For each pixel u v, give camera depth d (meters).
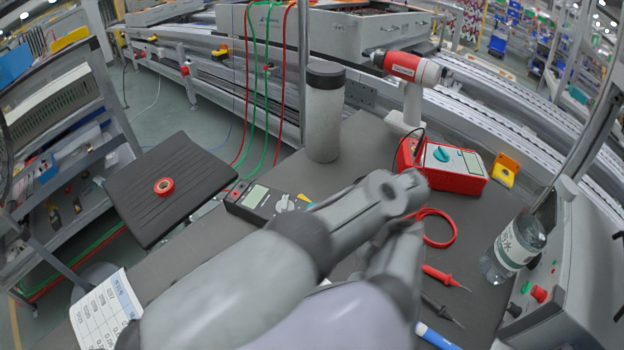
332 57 0.935
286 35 1.030
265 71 1.141
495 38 3.708
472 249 0.354
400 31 0.959
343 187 0.461
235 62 2.465
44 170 0.884
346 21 0.789
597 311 0.124
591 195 0.436
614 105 0.147
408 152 0.448
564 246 0.197
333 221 0.069
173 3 2.300
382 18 0.813
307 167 0.500
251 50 1.234
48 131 1.008
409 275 0.065
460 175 0.404
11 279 0.743
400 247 0.080
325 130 0.447
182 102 2.337
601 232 0.193
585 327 0.121
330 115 0.425
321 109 0.417
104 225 1.341
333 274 0.349
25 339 0.766
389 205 0.077
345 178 0.476
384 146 0.539
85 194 1.106
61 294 1.005
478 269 0.328
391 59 0.431
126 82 3.023
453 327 0.275
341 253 0.067
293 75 1.129
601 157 0.575
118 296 0.322
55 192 1.151
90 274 1.070
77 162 0.911
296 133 1.365
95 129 1.179
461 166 0.419
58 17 1.233
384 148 0.534
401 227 0.093
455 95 0.804
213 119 2.059
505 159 0.608
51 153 0.988
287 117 1.467
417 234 0.089
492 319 0.269
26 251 0.833
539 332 0.182
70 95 1.047
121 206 0.675
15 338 0.746
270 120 1.477
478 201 0.421
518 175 0.593
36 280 1.038
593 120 0.197
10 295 0.748
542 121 0.786
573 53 0.700
